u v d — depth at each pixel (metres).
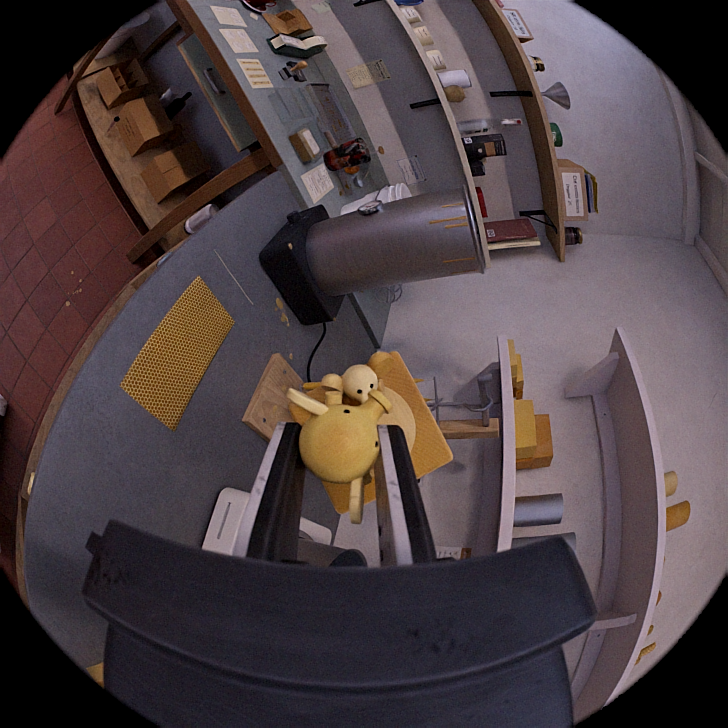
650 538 0.243
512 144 0.838
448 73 0.608
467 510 0.594
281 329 0.561
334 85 0.772
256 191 0.494
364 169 1.033
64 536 0.141
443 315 1.022
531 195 0.987
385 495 0.075
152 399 0.306
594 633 0.242
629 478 0.399
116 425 0.253
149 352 0.306
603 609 0.274
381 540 0.079
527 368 0.762
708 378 0.413
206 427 0.384
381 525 0.080
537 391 0.707
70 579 0.117
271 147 0.537
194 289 0.376
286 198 0.583
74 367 0.597
